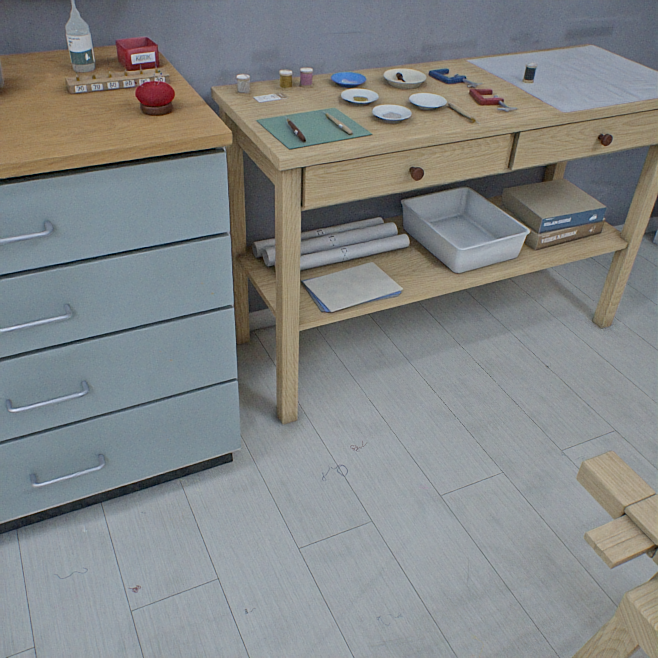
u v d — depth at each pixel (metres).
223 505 1.709
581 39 2.166
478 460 1.855
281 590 1.536
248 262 1.975
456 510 1.724
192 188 1.269
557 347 2.246
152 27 1.618
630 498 0.736
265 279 1.912
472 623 1.492
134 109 1.291
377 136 1.543
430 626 1.483
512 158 1.728
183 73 1.707
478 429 1.945
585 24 2.140
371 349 2.202
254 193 1.980
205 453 1.674
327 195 1.544
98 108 1.288
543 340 2.272
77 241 1.233
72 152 1.136
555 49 2.118
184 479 1.767
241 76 1.696
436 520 1.698
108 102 1.313
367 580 1.563
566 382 2.115
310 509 1.709
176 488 1.744
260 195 1.992
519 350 2.227
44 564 1.563
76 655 1.406
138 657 1.407
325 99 1.709
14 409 1.335
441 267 1.994
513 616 1.509
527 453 1.882
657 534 0.701
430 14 1.899
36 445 1.446
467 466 1.837
